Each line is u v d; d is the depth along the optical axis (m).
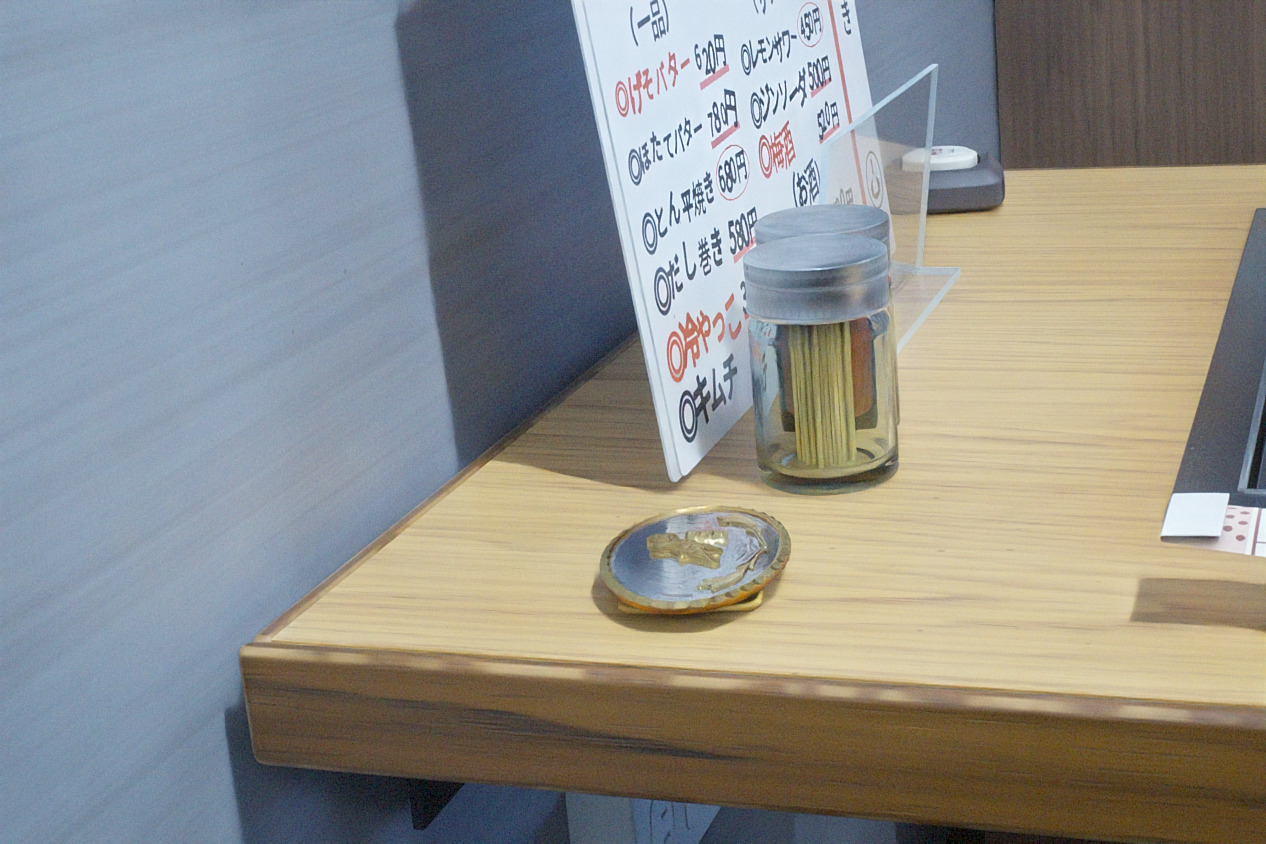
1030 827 0.561
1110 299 0.943
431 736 0.620
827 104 0.958
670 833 0.960
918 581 0.638
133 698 0.604
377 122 0.743
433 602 0.658
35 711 0.560
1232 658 0.564
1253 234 1.028
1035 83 1.881
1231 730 0.532
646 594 0.623
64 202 0.568
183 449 0.627
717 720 0.584
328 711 0.631
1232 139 1.836
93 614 0.585
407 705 0.620
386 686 0.620
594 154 0.945
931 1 1.626
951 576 0.639
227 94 0.647
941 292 0.971
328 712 0.631
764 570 0.632
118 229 0.593
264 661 0.634
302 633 0.643
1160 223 1.083
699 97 0.794
